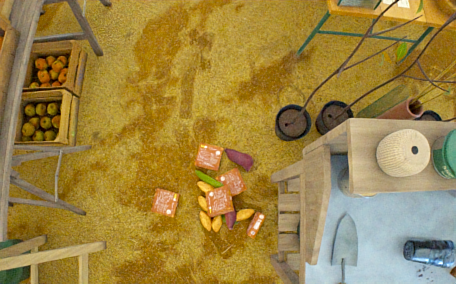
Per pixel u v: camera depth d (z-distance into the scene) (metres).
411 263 0.744
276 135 1.634
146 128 1.642
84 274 1.316
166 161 1.607
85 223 1.540
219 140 1.629
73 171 1.595
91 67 1.717
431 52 1.744
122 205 1.561
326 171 0.638
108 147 1.622
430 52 1.744
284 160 1.608
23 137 1.553
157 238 1.528
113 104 1.670
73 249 1.264
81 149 1.498
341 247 0.752
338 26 1.769
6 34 0.858
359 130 0.493
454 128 0.494
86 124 1.648
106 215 1.550
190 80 1.696
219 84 1.691
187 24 1.768
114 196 1.570
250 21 1.771
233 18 1.775
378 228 0.766
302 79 1.697
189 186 1.582
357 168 0.481
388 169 0.451
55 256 1.147
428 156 0.412
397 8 0.948
